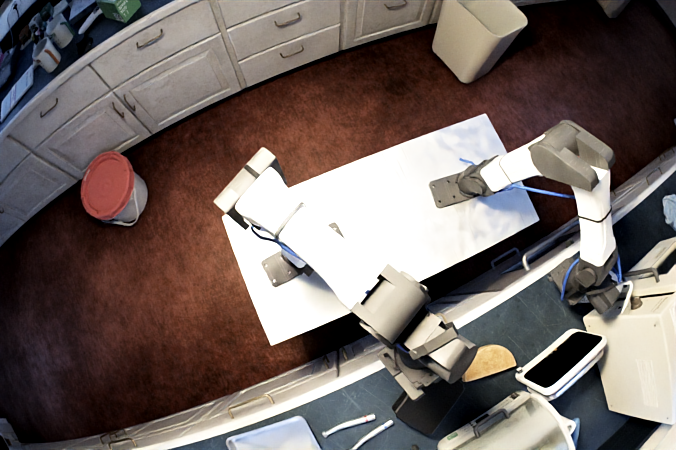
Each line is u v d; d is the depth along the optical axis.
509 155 0.689
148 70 1.262
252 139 1.824
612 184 1.925
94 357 1.519
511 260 1.547
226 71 1.552
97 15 0.968
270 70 1.715
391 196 0.919
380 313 0.410
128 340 1.564
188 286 1.652
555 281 0.784
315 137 1.847
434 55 2.004
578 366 0.691
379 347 1.117
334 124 1.868
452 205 0.925
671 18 2.340
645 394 0.628
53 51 0.879
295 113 1.868
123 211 1.541
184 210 1.726
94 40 0.967
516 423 0.742
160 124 1.636
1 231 1.362
